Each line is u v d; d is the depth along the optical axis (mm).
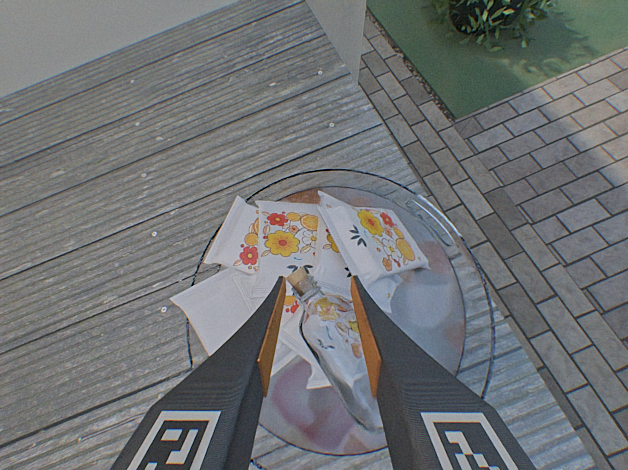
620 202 1070
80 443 319
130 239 403
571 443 261
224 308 280
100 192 441
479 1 1263
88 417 328
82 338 362
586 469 254
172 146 453
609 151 1143
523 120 1244
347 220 238
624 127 1170
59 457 317
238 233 293
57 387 345
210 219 397
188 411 62
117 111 499
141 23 530
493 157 1204
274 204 300
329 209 245
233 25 536
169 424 59
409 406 63
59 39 504
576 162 1146
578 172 1130
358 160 397
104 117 498
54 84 549
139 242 400
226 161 428
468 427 57
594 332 938
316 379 285
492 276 1042
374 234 247
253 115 452
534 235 1071
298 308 241
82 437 321
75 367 350
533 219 1092
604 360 910
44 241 423
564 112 1231
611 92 1232
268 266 223
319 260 215
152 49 545
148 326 356
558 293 993
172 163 441
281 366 293
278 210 292
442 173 1212
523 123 1239
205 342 266
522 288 1015
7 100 552
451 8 1424
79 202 440
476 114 1290
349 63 904
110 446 314
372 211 279
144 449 54
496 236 1089
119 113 496
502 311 998
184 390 68
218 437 57
